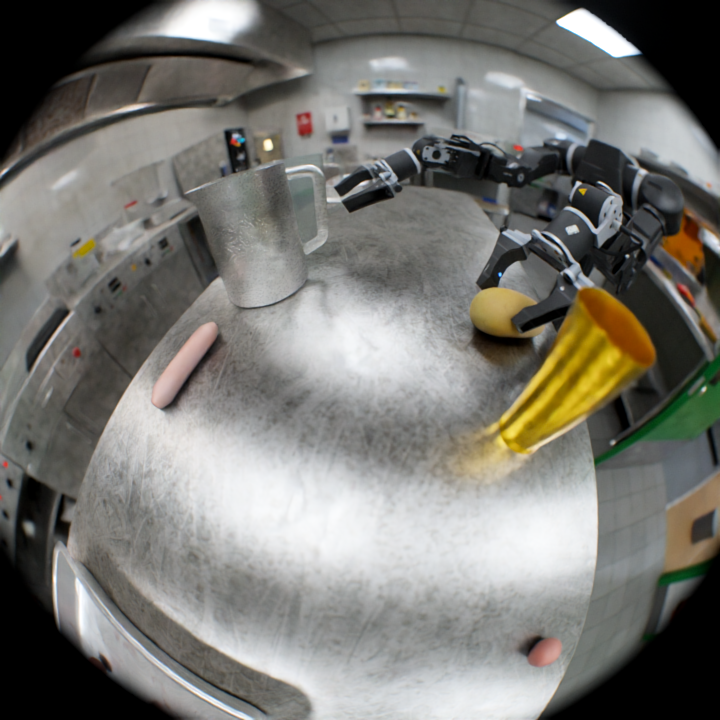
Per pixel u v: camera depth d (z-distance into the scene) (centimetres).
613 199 11.9
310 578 12.0
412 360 25.0
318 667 6.2
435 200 70.8
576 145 24.2
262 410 21.7
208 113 125.2
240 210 22.0
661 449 50.6
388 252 41.6
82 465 52.5
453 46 81.5
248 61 92.8
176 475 16.7
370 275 36.3
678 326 61.3
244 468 17.8
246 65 93.6
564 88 68.9
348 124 180.2
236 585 10.9
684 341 55.2
